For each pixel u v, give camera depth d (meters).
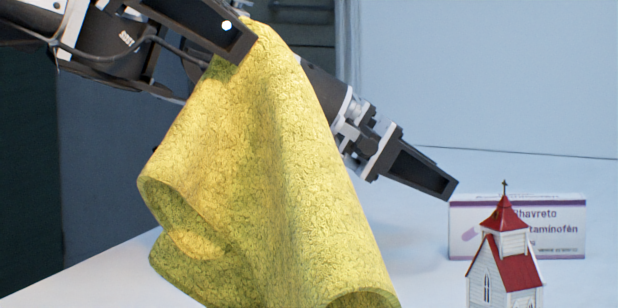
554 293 1.216
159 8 0.837
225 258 0.909
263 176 0.877
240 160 0.880
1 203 3.387
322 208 0.824
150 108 3.496
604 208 1.468
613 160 1.666
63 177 3.618
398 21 1.736
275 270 0.873
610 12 1.642
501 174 1.611
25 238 3.475
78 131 3.580
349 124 1.280
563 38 1.667
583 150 1.680
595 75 1.661
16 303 1.213
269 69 0.857
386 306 0.852
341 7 1.740
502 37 1.693
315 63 2.911
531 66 1.686
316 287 0.812
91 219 3.609
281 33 2.927
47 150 3.529
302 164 0.835
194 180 0.867
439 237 1.380
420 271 1.280
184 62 1.241
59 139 3.604
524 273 1.087
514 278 1.082
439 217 1.447
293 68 0.857
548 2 1.666
